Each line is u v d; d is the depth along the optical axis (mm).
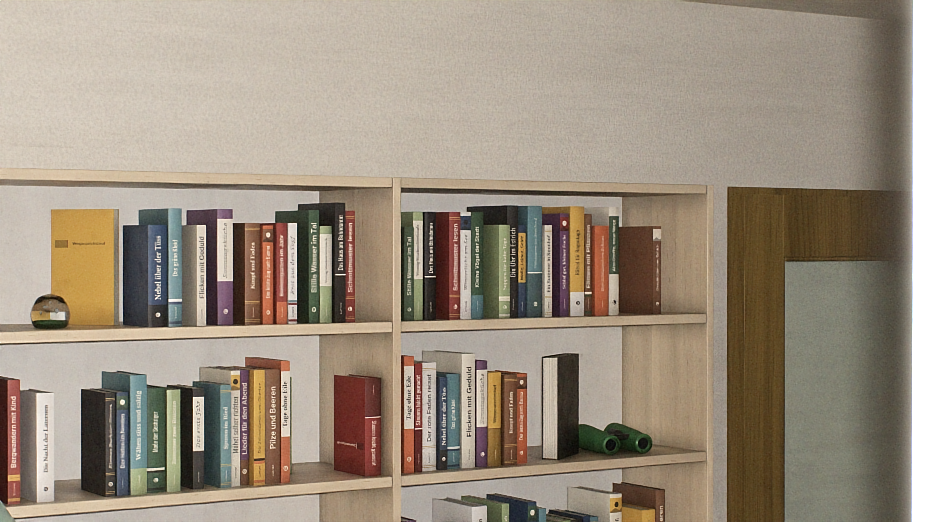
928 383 689
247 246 3379
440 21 3946
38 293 3437
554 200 4086
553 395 3791
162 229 3284
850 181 4617
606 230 3832
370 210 3580
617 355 4187
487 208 3762
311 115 3776
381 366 3547
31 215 3428
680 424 4016
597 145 4180
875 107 4663
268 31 3721
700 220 3955
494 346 4001
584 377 4136
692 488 3983
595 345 4152
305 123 3769
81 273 3375
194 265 3326
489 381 3679
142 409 3259
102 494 3240
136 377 3252
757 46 4443
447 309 3621
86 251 3370
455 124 3969
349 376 3602
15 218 3411
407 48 3901
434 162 3941
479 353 3980
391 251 3512
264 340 3696
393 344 3509
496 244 3682
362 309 3609
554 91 4113
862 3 4357
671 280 4039
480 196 3978
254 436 3381
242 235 3387
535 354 4062
